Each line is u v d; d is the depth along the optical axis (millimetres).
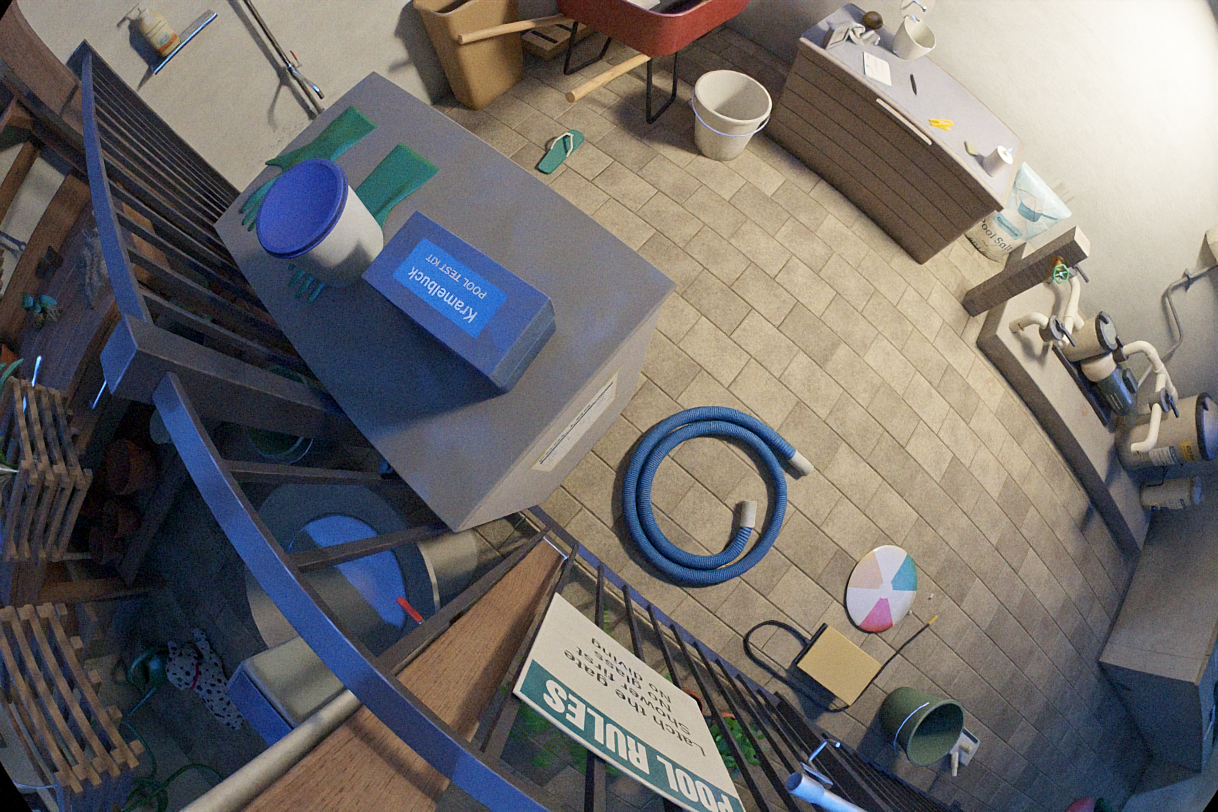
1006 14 911
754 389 1529
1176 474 1366
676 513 1442
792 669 1341
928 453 1505
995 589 1399
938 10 1115
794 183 1710
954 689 1314
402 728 222
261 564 238
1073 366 1425
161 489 1145
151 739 983
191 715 1155
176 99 782
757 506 1453
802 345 1567
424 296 485
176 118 825
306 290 590
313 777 166
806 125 1544
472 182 630
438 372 572
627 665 618
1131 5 450
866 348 1576
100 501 1071
